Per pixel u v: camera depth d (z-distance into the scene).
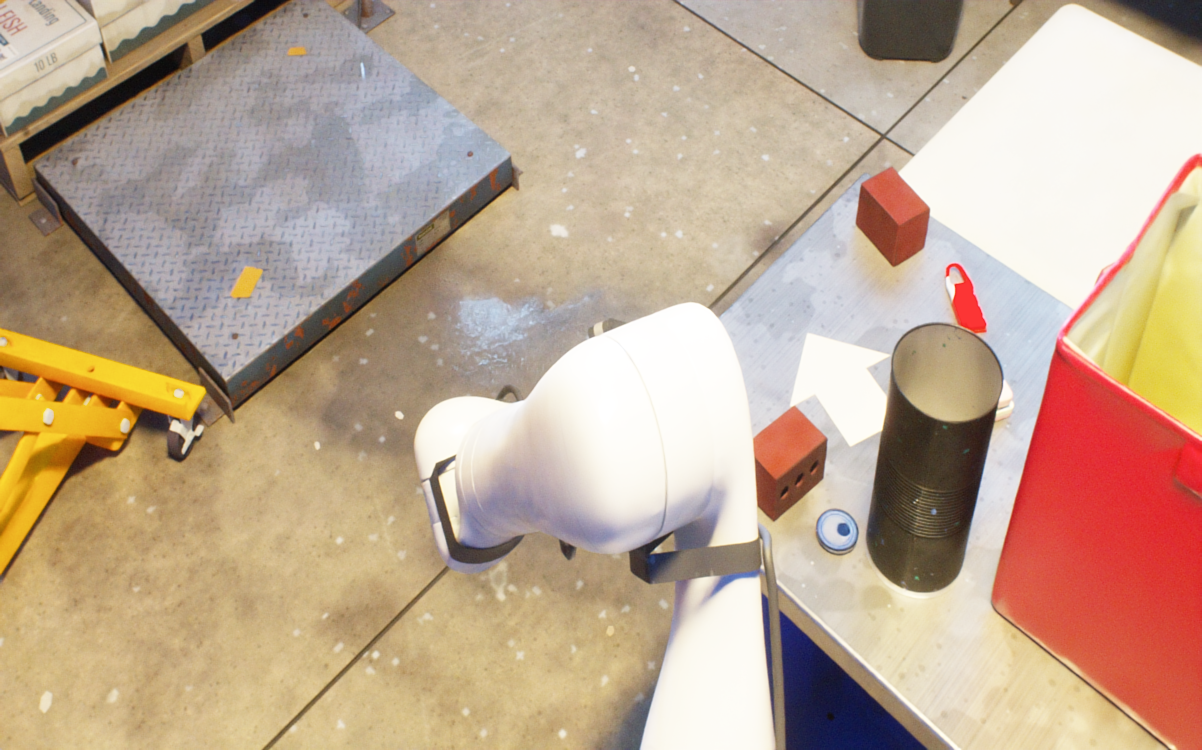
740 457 0.678
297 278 2.741
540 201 3.002
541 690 2.244
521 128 3.163
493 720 2.213
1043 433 1.119
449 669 2.274
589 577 2.379
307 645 2.312
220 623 2.345
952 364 1.228
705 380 0.667
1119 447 1.065
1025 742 1.183
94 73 3.042
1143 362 1.339
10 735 2.229
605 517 0.652
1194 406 1.320
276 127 3.044
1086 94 1.790
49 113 2.997
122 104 3.224
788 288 1.534
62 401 2.673
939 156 1.717
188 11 3.205
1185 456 1.020
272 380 2.691
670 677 0.731
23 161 2.988
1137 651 1.149
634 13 3.436
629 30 3.392
